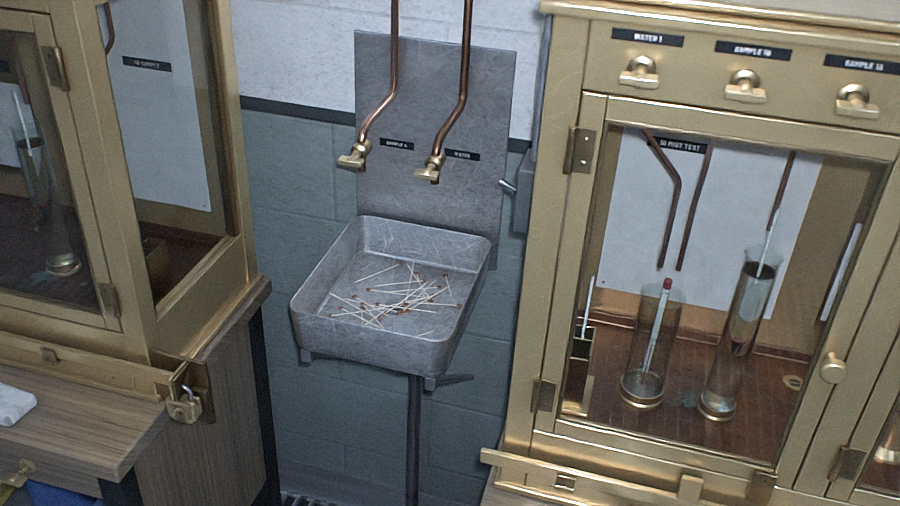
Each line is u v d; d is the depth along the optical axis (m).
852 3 0.823
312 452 2.124
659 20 0.809
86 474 1.338
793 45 0.798
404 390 1.909
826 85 0.809
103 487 1.344
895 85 0.791
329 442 2.084
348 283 1.575
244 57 1.555
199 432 1.592
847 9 0.804
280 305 1.875
